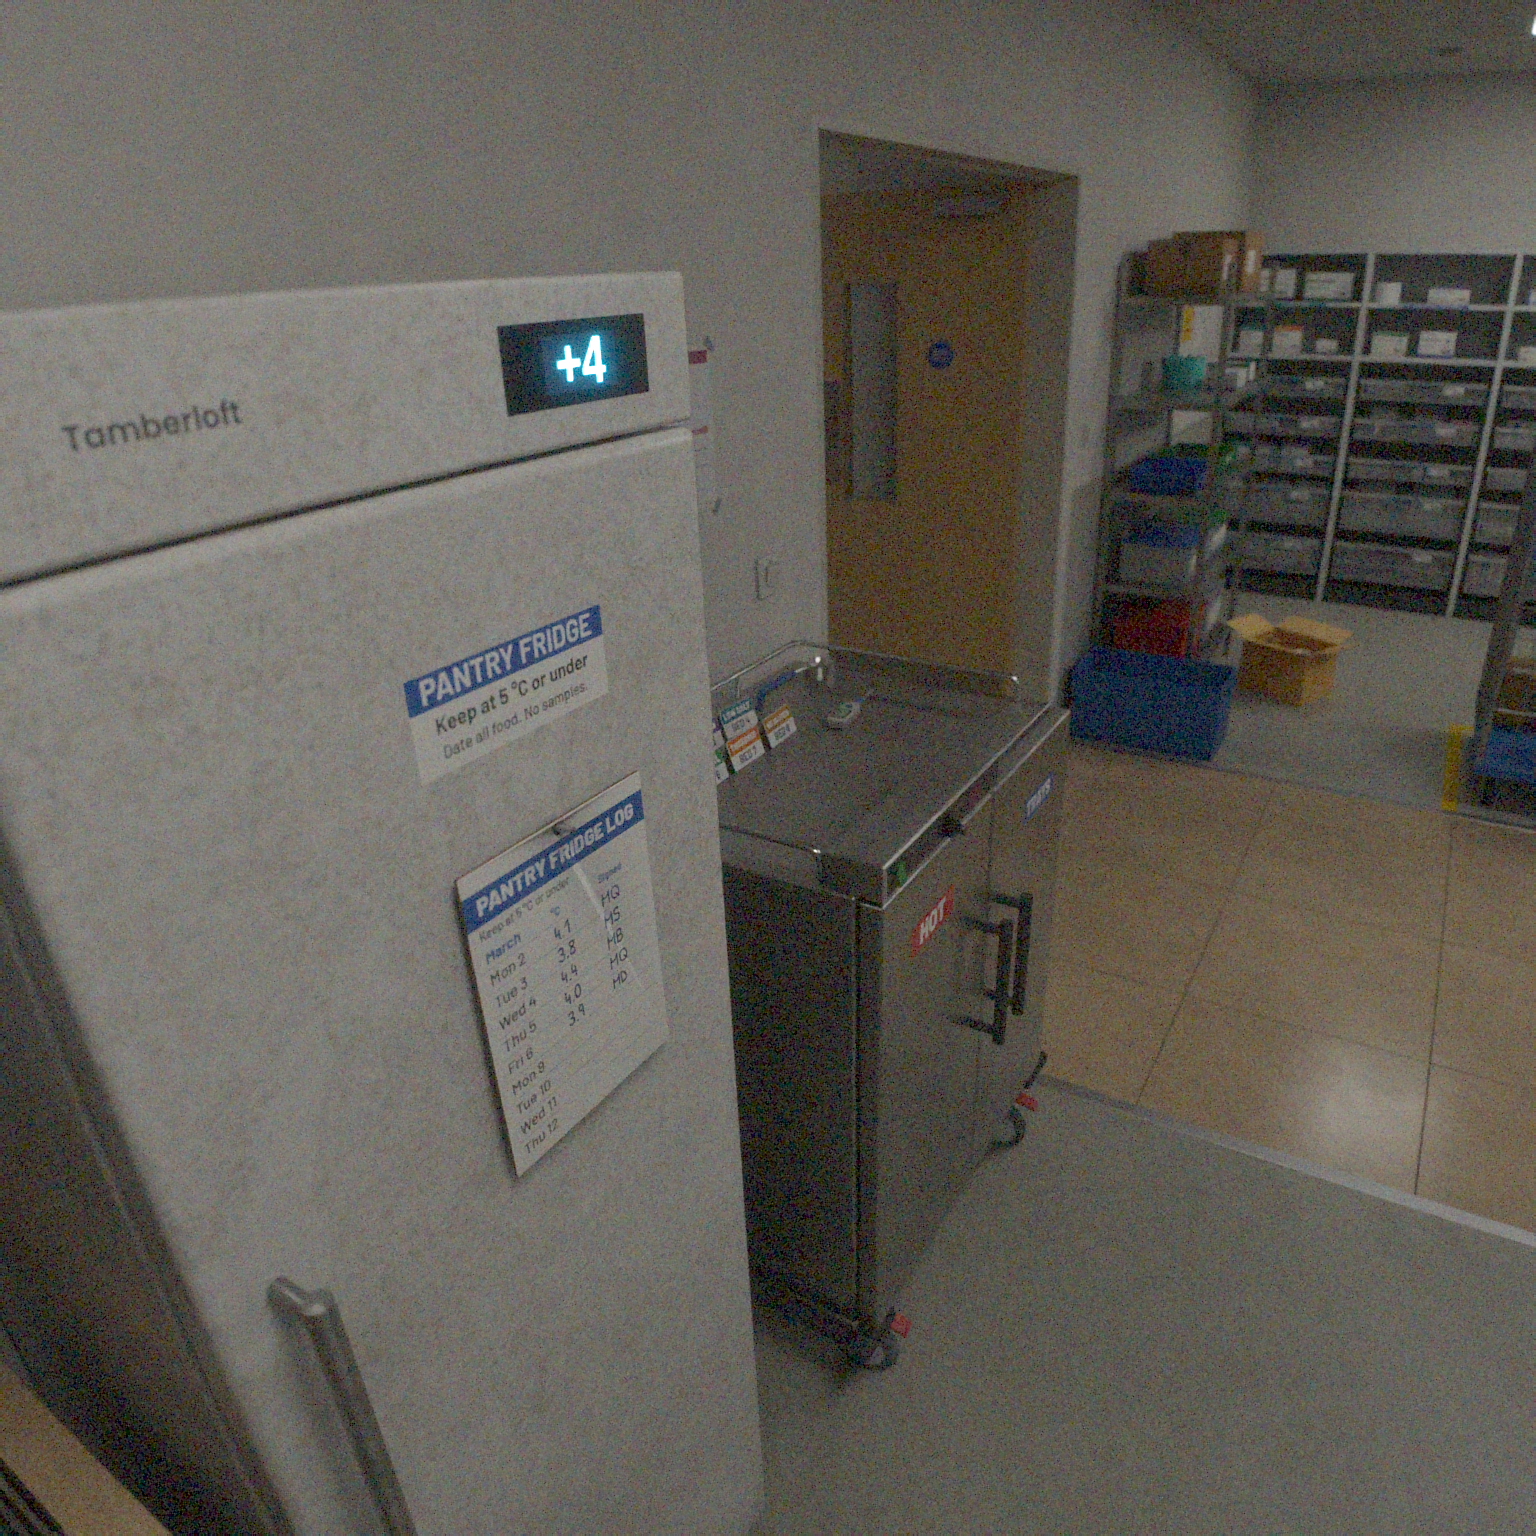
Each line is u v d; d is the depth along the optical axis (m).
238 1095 0.654
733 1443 1.413
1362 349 5.532
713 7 1.791
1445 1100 2.438
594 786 0.896
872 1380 1.885
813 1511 1.676
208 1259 0.655
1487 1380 1.801
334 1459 0.781
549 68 1.520
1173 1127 2.413
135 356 0.521
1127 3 3.551
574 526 0.814
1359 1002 2.785
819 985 1.498
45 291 1.033
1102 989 2.893
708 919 1.093
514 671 0.789
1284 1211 2.179
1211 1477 1.688
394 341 0.649
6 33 0.949
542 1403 1.005
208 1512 0.929
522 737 0.811
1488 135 5.119
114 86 1.042
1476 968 2.888
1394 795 3.843
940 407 3.963
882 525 4.276
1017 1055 2.143
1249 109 5.440
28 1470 0.869
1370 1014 2.738
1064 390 3.748
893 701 2.030
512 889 0.815
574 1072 0.922
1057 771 1.975
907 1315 2.005
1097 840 3.636
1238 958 2.990
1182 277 3.985
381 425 0.654
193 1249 0.645
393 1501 0.755
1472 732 4.319
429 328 0.669
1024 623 4.164
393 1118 0.771
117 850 0.560
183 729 0.580
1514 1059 2.548
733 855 1.520
